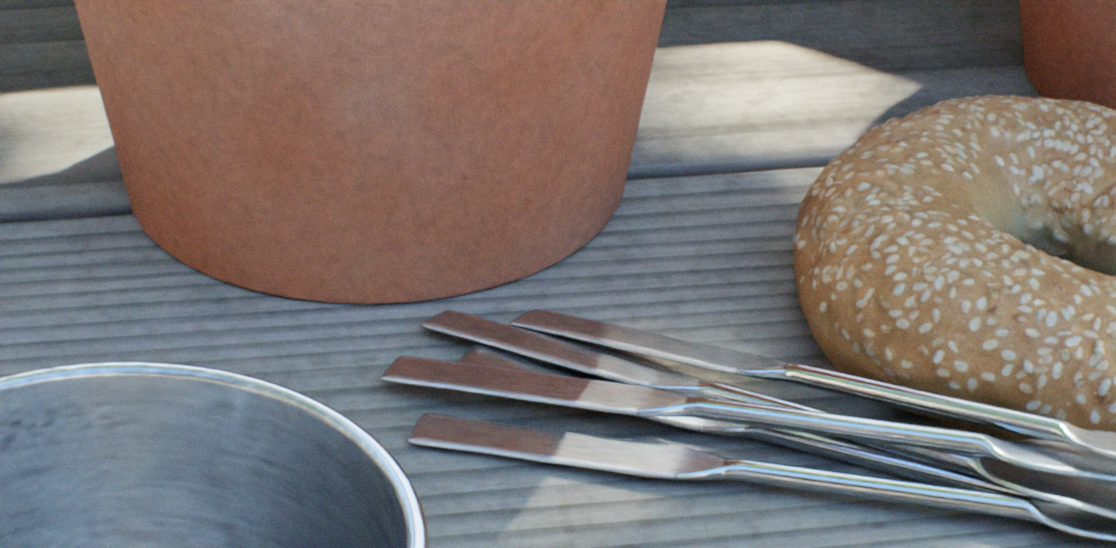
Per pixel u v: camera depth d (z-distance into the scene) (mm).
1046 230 465
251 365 449
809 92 534
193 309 463
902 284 428
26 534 318
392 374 439
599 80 456
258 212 455
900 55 549
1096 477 404
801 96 533
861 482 414
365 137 440
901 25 561
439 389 443
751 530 411
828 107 529
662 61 545
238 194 454
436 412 437
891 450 420
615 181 483
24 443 314
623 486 421
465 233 458
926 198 445
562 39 441
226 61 435
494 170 452
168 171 461
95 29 456
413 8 424
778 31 558
